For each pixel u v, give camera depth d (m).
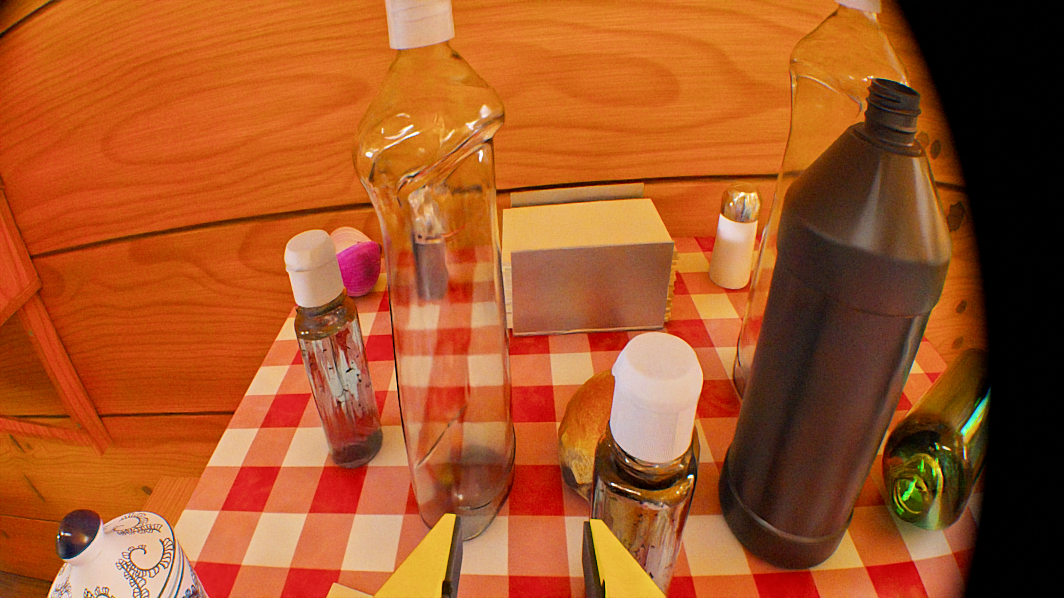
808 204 0.206
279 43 0.540
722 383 0.402
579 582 0.299
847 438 0.225
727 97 0.514
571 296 0.456
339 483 0.381
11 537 1.212
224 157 0.617
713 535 0.307
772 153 0.536
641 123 0.542
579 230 0.480
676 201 0.581
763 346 0.253
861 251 0.184
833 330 0.207
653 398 0.183
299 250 0.306
